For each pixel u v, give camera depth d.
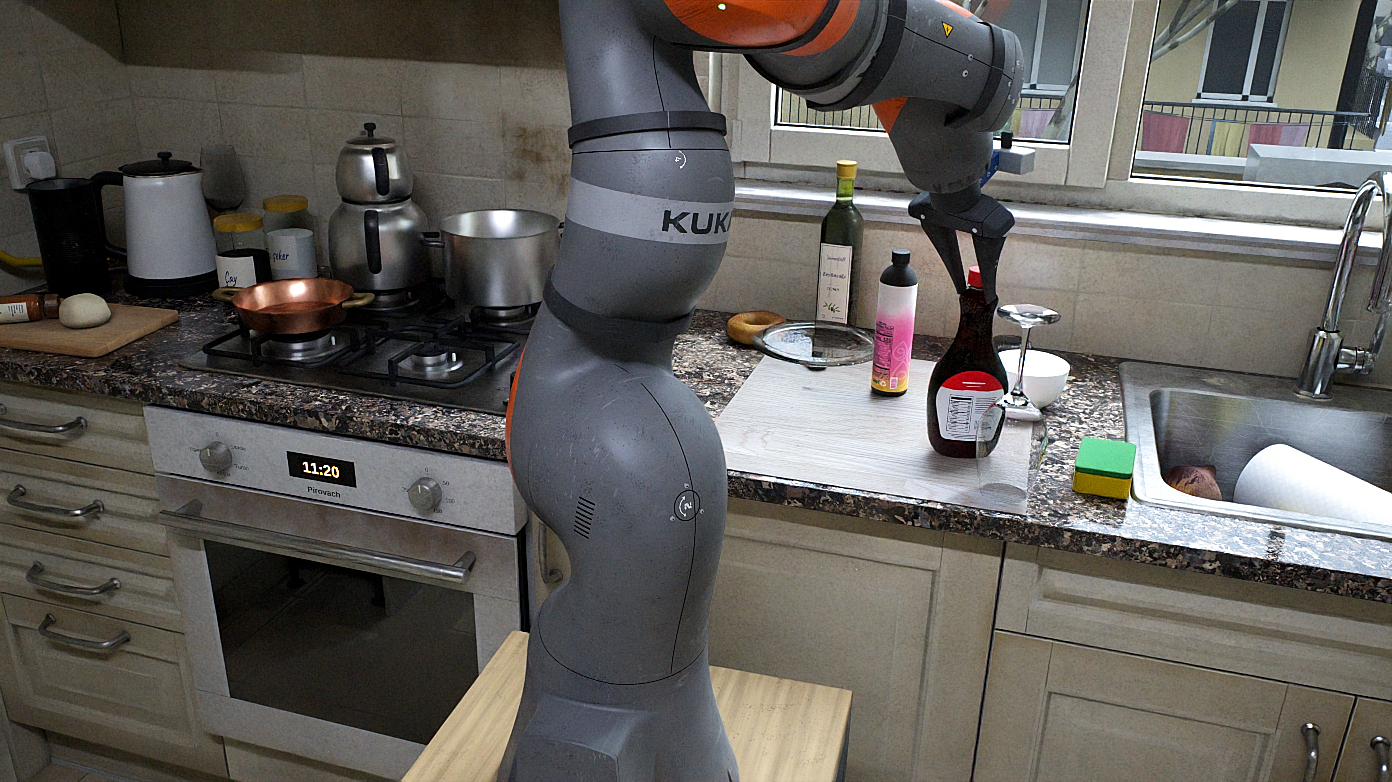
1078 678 1.388
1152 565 1.306
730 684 1.277
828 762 1.160
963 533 1.321
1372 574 1.197
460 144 2.026
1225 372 1.738
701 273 0.906
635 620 0.947
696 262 0.893
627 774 0.980
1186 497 1.349
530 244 1.808
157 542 1.800
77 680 1.991
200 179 2.003
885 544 1.402
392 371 1.608
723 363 1.747
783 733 1.201
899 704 1.487
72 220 1.918
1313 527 1.285
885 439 1.491
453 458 1.507
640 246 0.873
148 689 1.941
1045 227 1.739
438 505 1.543
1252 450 1.669
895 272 1.565
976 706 1.447
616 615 0.944
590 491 0.901
